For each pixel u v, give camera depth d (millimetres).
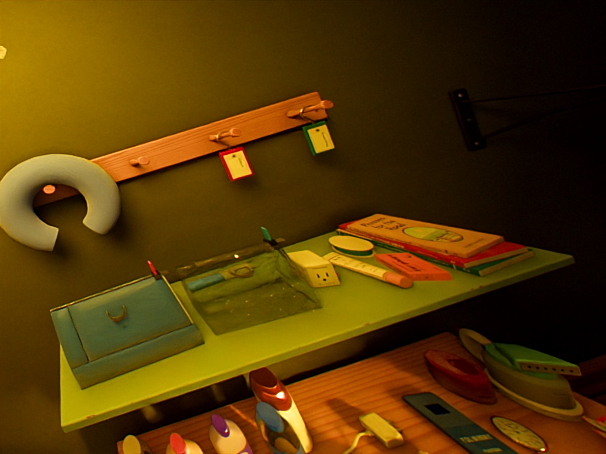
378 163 548
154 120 513
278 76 519
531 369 402
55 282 532
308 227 553
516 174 569
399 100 538
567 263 351
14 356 542
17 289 529
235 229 544
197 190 531
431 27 527
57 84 496
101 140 510
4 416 553
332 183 547
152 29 496
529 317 606
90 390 366
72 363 371
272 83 519
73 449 570
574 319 614
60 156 427
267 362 339
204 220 538
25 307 533
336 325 353
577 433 391
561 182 578
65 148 508
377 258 434
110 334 383
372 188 553
